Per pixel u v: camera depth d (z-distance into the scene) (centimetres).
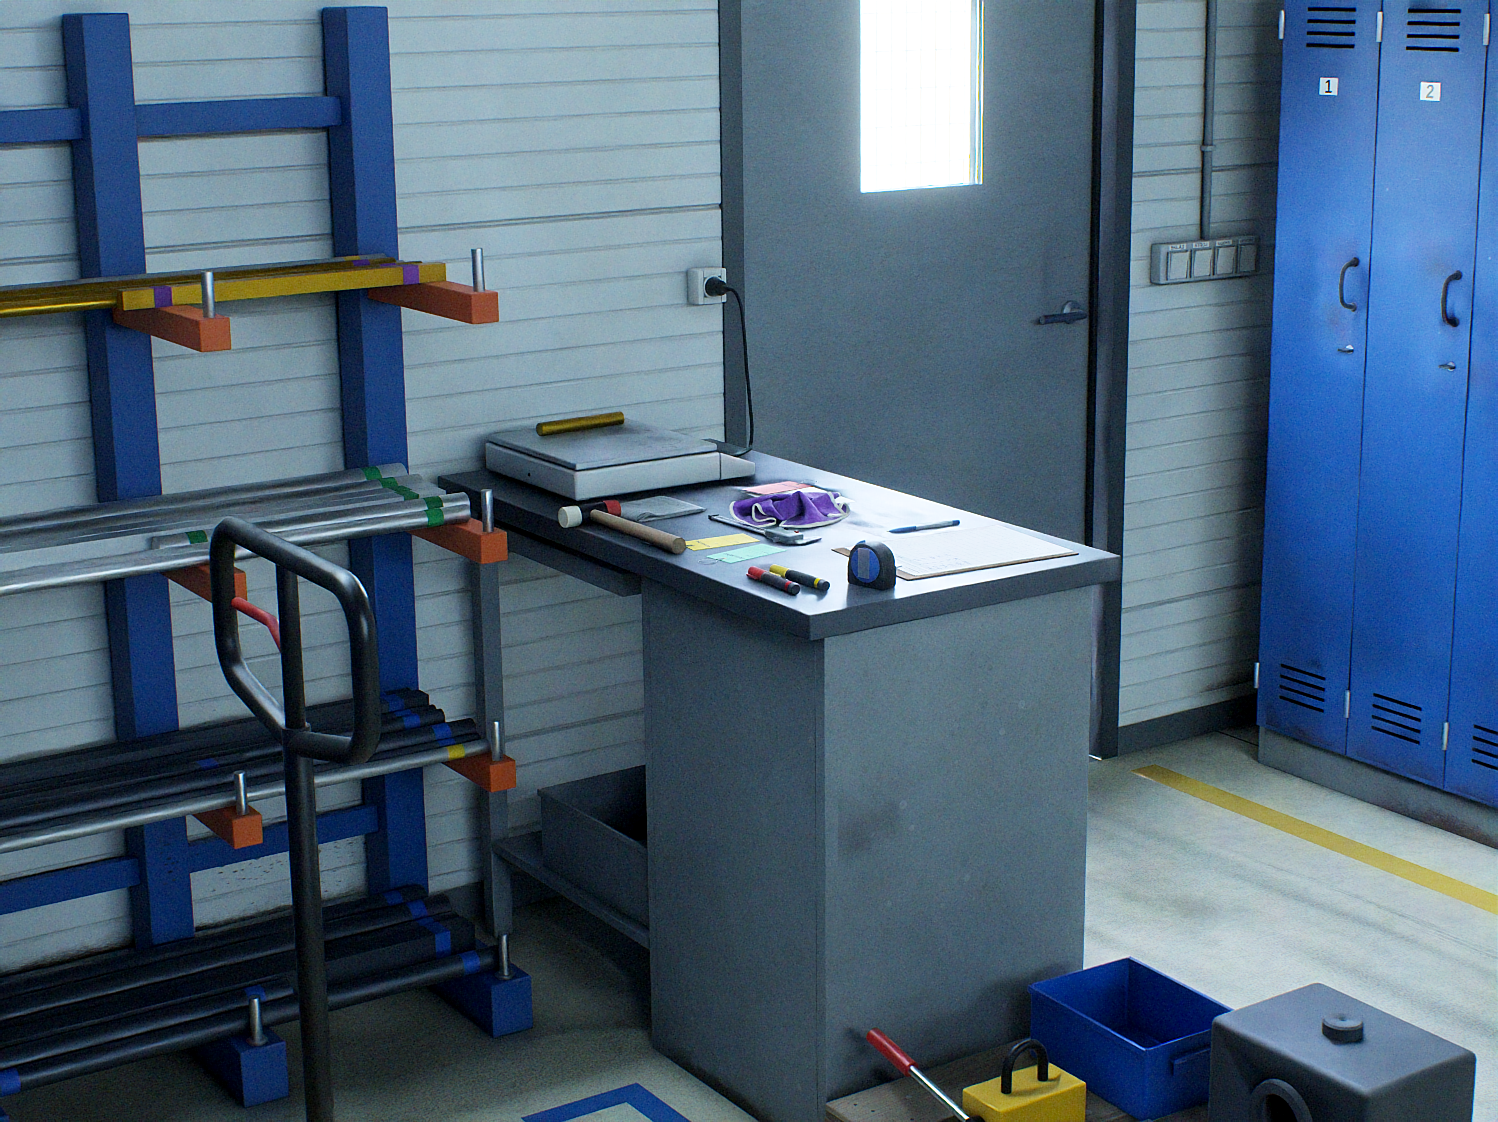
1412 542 500.6
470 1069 402.7
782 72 476.5
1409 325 492.9
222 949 413.5
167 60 400.8
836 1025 363.6
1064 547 380.7
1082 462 541.8
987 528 392.1
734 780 374.7
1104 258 529.7
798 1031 369.4
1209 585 564.6
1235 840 503.4
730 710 372.7
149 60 399.1
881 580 355.2
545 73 441.0
